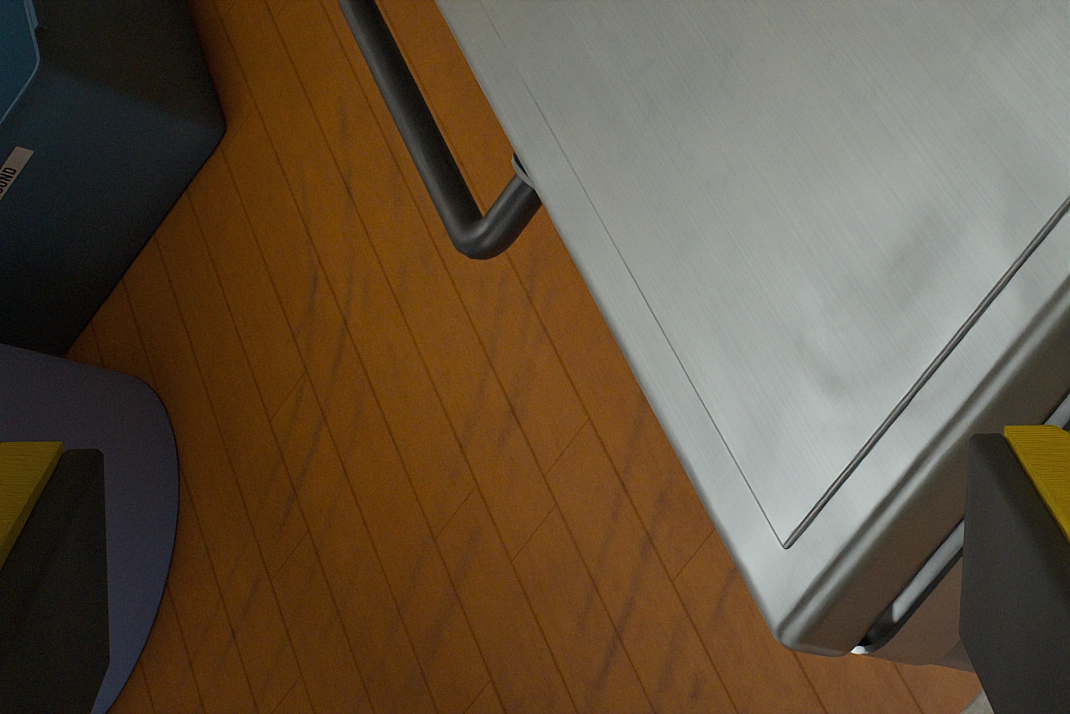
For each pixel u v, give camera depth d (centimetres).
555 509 211.4
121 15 279.0
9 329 280.5
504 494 217.3
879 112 70.9
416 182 244.1
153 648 252.0
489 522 217.6
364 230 248.3
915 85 70.2
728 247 73.9
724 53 77.1
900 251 68.4
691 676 192.3
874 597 67.7
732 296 73.1
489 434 221.8
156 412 263.9
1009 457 12.1
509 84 85.7
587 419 212.2
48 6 268.8
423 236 240.1
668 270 75.7
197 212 275.0
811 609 67.1
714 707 189.3
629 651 198.5
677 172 76.9
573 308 218.7
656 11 80.4
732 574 192.6
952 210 67.5
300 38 270.6
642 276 76.5
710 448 71.9
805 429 68.9
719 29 77.7
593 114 81.2
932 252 67.5
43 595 10.1
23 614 9.7
